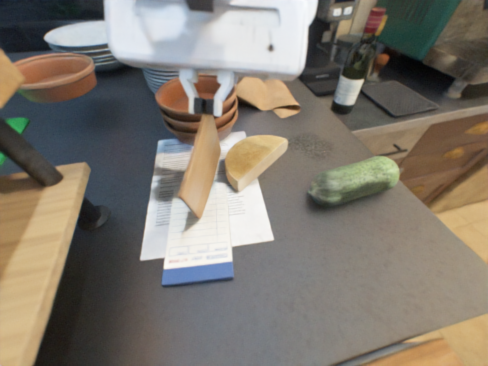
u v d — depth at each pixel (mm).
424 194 1264
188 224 304
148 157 411
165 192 354
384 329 230
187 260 270
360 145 425
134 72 663
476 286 258
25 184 252
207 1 185
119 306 248
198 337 227
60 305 250
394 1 820
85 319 241
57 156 416
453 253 283
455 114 700
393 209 327
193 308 245
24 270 188
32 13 712
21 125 479
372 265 273
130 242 298
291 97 510
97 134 461
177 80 439
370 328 231
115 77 641
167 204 338
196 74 241
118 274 271
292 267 273
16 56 743
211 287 259
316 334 228
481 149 1016
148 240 299
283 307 244
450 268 271
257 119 488
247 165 350
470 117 787
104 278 268
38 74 456
